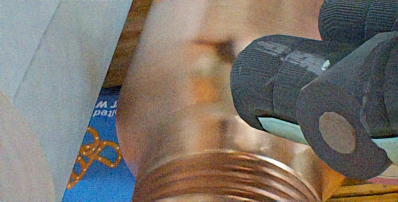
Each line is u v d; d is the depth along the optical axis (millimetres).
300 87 129
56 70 157
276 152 167
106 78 451
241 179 157
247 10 187
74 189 387
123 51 432
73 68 166
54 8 159
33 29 150
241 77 142
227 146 165
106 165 390
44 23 154
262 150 165
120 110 195
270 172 162
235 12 186
